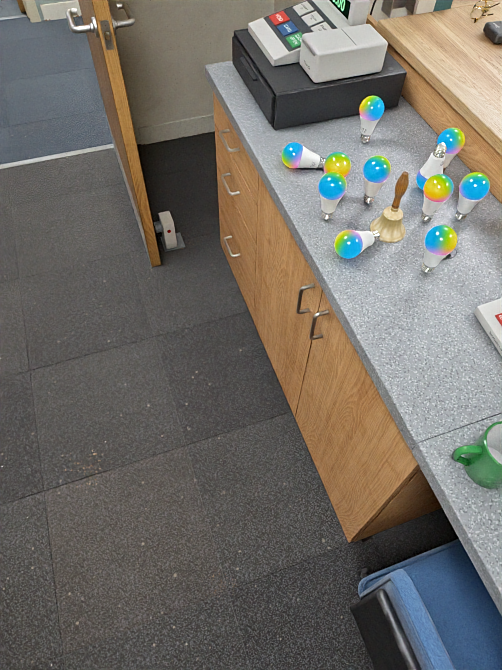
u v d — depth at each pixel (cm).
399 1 147.1
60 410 184.5
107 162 266.3
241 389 190.9
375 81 132.3
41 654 141.8
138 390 189.8
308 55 127.2
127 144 171.6
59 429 180.3
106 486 169.0
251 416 184.6
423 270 105.8
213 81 148.3
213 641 144.4
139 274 222.5
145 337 203.5
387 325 98.8
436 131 135.1
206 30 239.5
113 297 214.9
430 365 93.8
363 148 131.0
